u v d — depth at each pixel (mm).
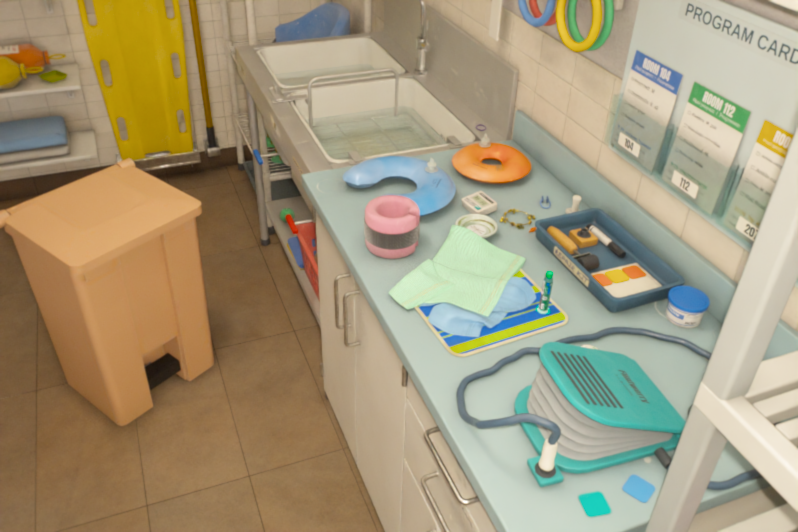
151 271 2193
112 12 3085
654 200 1575
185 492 2145
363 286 1523
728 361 780
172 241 2188
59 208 2129
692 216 1476
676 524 935
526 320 1425
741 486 1122
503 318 1428
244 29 3413
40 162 3137
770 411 790
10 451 2251
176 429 2338
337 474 2211
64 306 2128
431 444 1287
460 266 1557
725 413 799
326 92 2407
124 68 3224
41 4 3044
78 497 2122
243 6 3353
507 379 1296
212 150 3601
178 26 3214
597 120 1710
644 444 1162
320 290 2090
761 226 703
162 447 2278
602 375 1185
